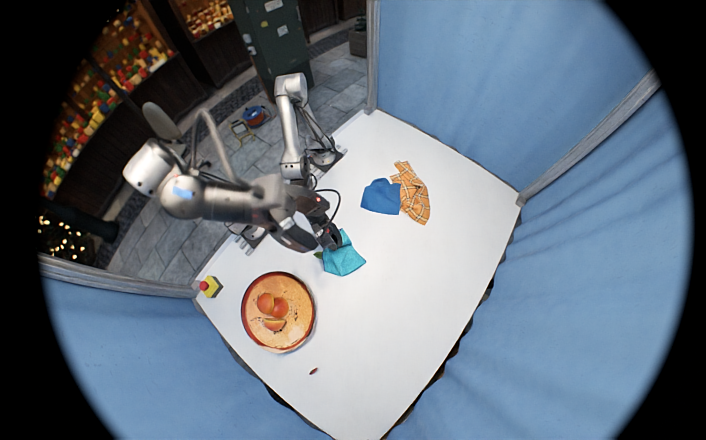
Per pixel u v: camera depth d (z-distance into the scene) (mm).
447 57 592
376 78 849
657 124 163
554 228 491
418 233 781
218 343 599
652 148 175
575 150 475
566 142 518
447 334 644
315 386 583
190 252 1583
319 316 674
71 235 1207
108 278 303
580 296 284
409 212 786
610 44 189
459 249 756
